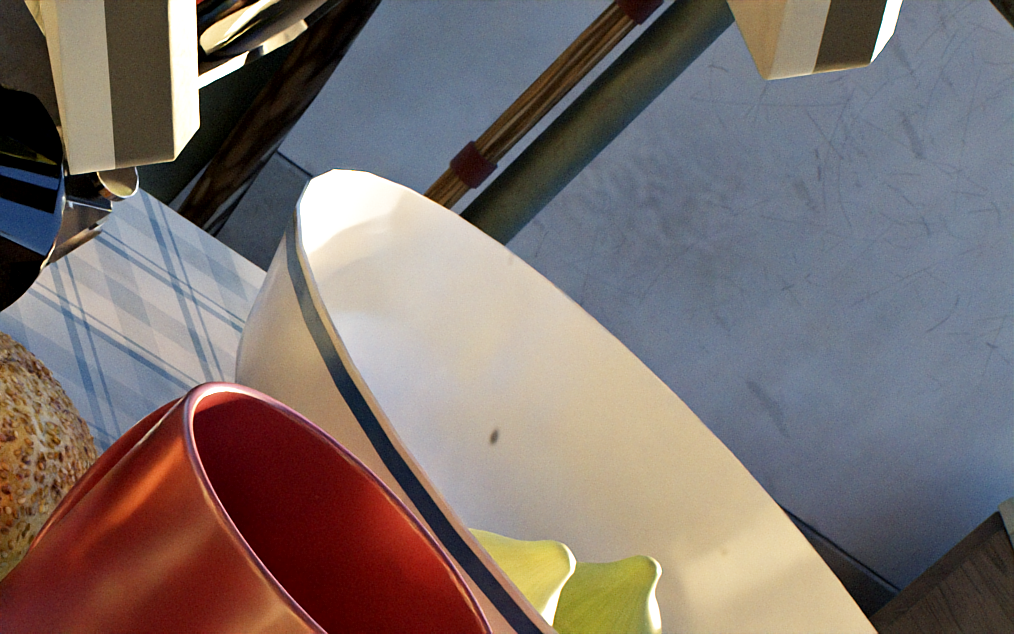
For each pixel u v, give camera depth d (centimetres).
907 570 318.2
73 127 17.3
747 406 296.7
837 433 302.0
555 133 195.6
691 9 190.5
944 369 299.1
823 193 280.0
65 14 16.4
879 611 305.0
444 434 81.7
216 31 64.5
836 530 311.6
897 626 302.1
